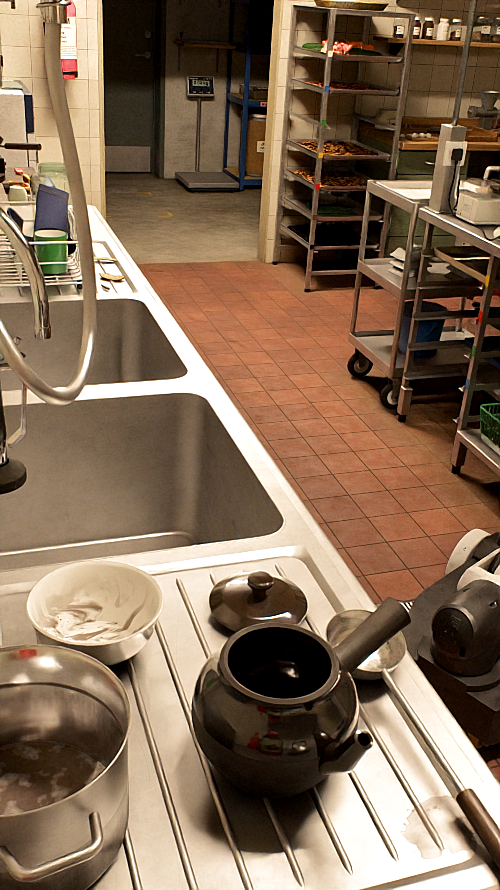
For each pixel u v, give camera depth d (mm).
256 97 7370
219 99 7756
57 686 825
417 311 3461
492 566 2194
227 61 7631
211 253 5801
